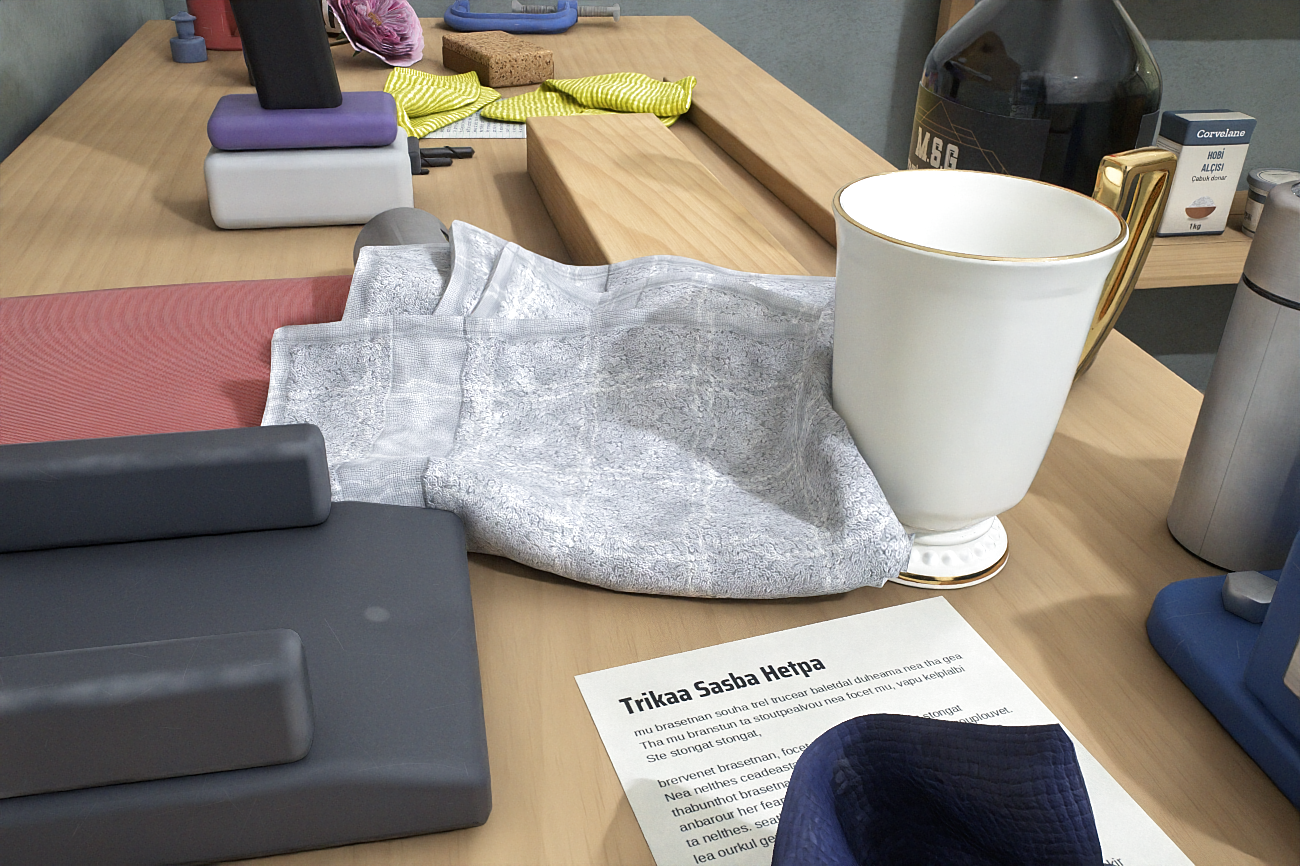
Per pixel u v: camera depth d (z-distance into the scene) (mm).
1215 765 307
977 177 374
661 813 287
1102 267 316
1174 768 306
